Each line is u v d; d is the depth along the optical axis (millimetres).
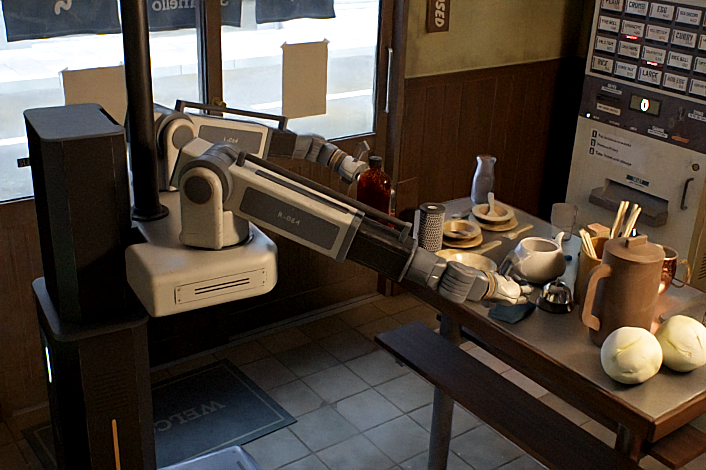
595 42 3418
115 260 1621
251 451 2731
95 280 1615
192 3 2749
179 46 8889
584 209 3652
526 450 1842
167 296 1496
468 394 2011
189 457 2682
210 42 2823
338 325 3520
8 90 7225
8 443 2719
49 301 1718
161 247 1587
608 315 1629
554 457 1804
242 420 2875
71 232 1555
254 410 2931
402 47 3319
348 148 3412
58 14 2655
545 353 1634
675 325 1570
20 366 2819
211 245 1562
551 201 4273
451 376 2081
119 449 1762
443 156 3676
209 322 3249
